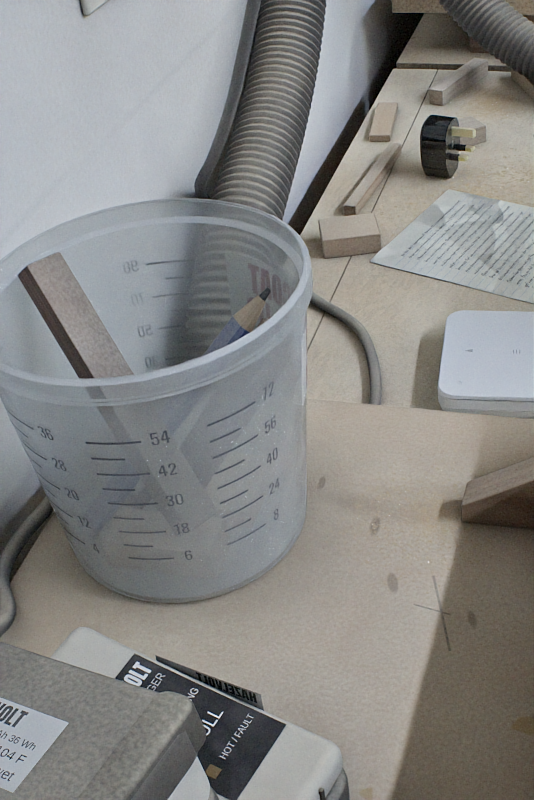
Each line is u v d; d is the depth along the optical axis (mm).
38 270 524
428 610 517
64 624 537
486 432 613
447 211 999
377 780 446
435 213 998
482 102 1191
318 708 480
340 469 604
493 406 754
